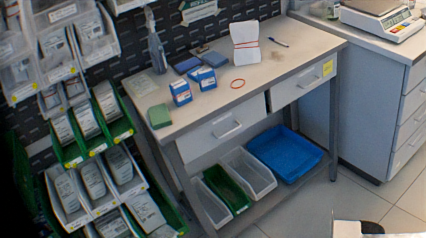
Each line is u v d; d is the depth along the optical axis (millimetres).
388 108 1499
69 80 786
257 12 1515
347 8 1501
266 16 1559
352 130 1719
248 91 1033
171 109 908
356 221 1286
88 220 733
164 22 1121
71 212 730
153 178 1106
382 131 1578
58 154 640
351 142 1763
